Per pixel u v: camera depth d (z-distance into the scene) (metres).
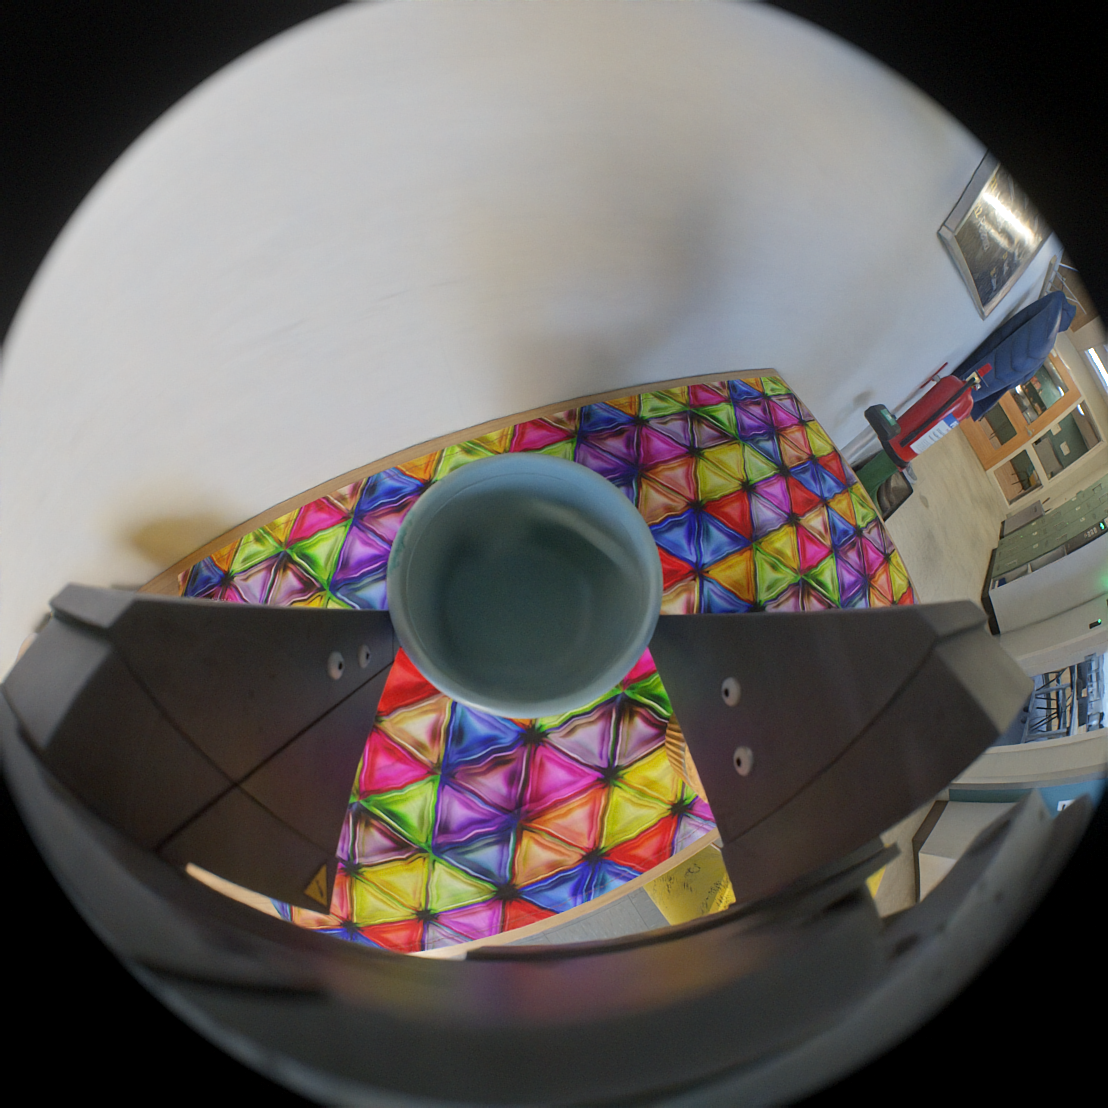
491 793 0.135
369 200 0.066
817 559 0.200
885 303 0.210
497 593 0.158
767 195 0.098
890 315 0.234
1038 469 1.431
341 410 0.145
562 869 0.124
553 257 0.120
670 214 0.109
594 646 0.144
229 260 0.054
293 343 0.100
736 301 0.180
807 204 0.102
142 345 0.051
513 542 0.164
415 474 0.186
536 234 0.106
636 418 0.219
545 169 0.078
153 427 0.079
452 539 0.136
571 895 0.119
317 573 0.159
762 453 0.226
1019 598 1.062
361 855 0.113
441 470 0.189
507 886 0.118
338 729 0.060
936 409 0.582
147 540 0.118
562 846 0.128
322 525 0.169
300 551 0.162
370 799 0.125
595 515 0.129
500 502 0.136
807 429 0.247
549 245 0.113
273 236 0.058
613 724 0.152
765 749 0.051
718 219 0.115
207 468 0.119
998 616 1.275
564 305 0.148
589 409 0.217
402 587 0.098
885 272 0.162
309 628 0.053
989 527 1.856
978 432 2.265
